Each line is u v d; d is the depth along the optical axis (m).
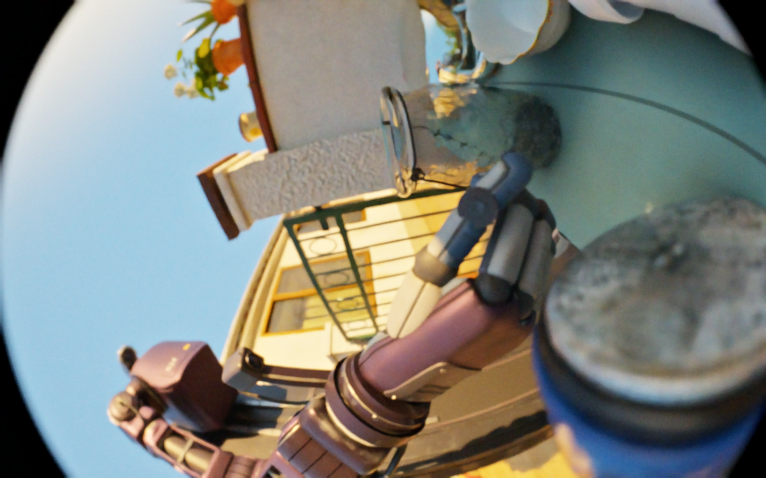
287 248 3.437
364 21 0.404
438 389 0.094
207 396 0.282
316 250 3.278
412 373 0.086
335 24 0.397
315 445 0.100
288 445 0.098
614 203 0.107
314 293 2.613
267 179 0.612
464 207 0.073
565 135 0.136
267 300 2.545
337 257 3.090
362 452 0.089
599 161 0.111
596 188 0.121
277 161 0.588
